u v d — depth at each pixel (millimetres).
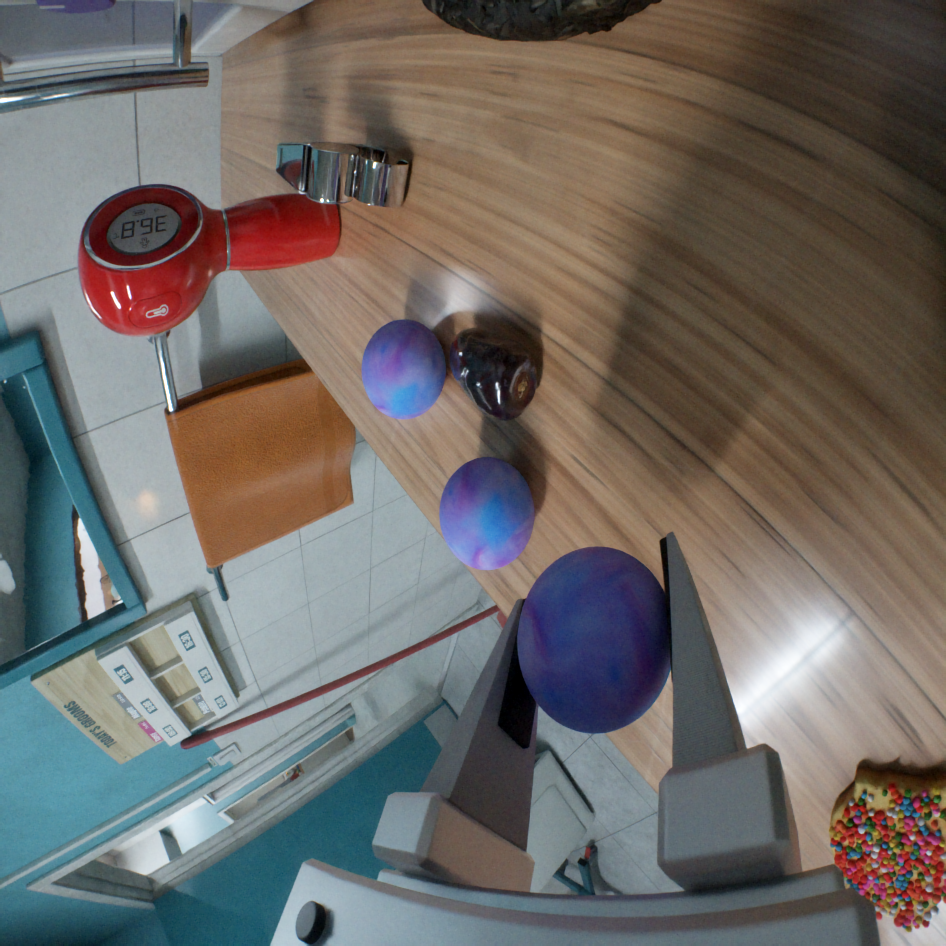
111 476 504
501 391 130
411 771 2194
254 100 266
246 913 1466
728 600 109
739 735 52
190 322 491
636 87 84
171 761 949
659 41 74
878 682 76
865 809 77
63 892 803
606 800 1604
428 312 177
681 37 70
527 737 87
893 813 69
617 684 72
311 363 296
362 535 1050
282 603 965
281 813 1897
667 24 71
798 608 92
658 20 72
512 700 87
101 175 307
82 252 124
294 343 314
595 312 118
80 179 291
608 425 127
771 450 90
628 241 103
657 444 115
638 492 125
